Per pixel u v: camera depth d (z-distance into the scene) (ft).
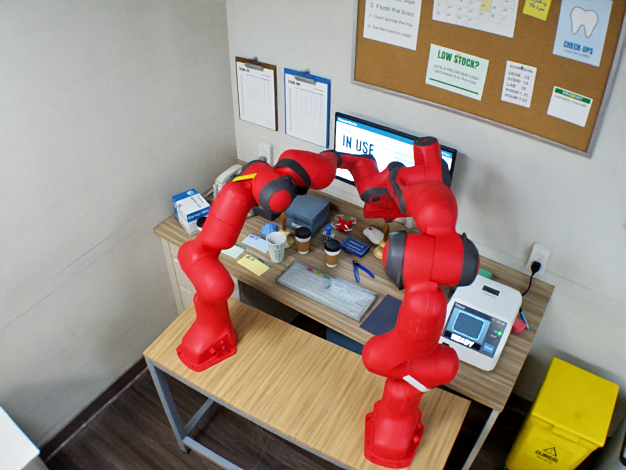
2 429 5.158
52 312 6.250
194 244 5.019
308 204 7.260
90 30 5.232
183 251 5.177
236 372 5.503
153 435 7.404
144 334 8.074
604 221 5.357
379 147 6.329
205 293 4.871
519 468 6.530
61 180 5.697
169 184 7.351
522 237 6.144
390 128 6.120
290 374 5.495
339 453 4.761
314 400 5.239
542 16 4.569
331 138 7.114
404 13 5.436
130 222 6.951
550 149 5.334
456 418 5.044
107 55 5.576
